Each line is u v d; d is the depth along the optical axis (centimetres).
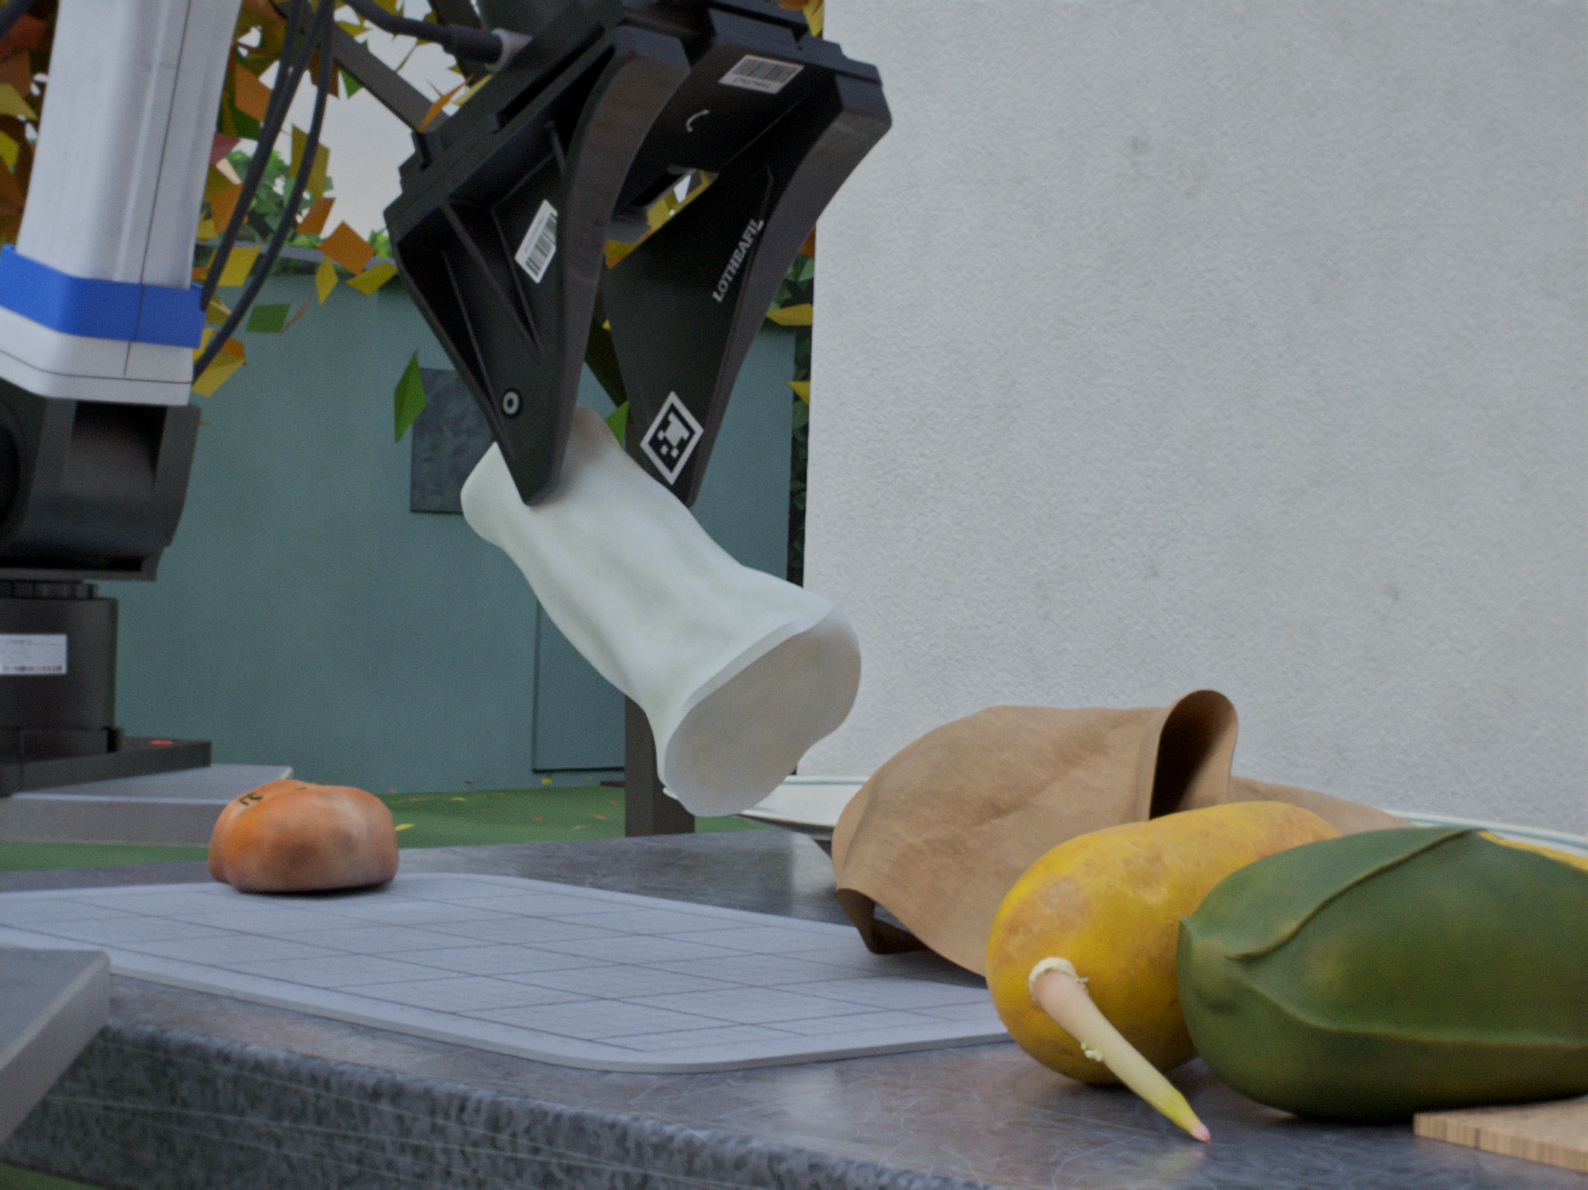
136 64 124.1
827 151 90.5
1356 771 135.1
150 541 130.5
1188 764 89.7
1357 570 135.1
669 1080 74.3
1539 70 130.1
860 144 90.9
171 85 125.0
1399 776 133.8
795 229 91.6
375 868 107.8
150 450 129.3
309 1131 75.4
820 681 86.5
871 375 151.7
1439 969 70.2
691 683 84.1
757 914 106.0
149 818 123.0
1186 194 140.7
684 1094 72.5
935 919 90.8
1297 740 136.9
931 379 149.5
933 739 93.0
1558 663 129.3
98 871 114.1
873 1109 71.4
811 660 85.8
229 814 108.9
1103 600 143.2
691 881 117.9
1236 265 139.1
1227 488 139.2
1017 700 146.1
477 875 114.9
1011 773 91.4
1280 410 137.6
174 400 129.0
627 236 95.9
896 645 150.6
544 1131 70.6
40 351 125.7
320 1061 75.5
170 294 127.0
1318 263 136.5
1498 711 131.0
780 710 86.5
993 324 147.2
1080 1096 74.1
